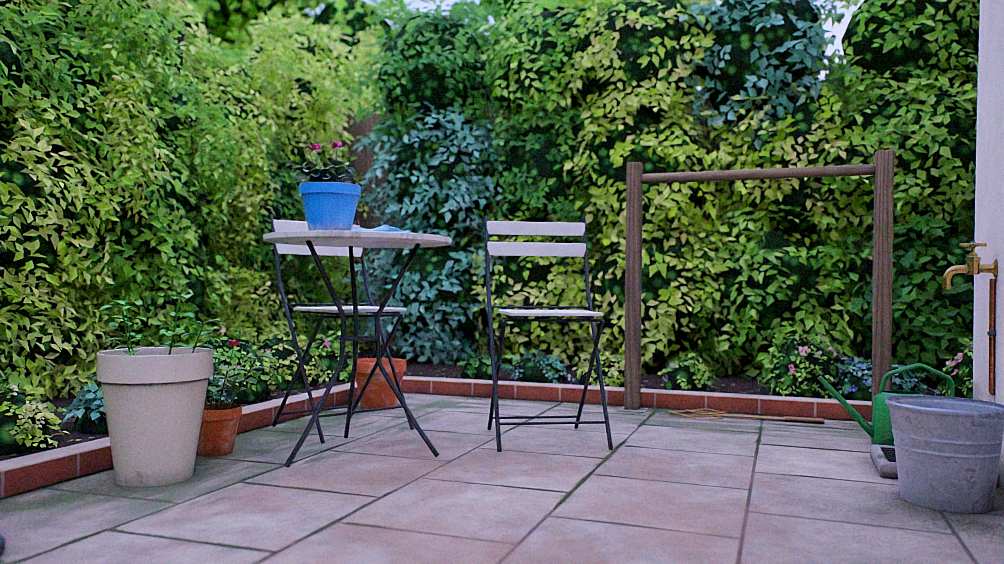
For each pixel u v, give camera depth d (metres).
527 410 3.518
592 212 4.717
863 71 4.388
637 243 3.512
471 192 4.917
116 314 3.901
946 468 2.002
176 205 3.950
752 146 4.550
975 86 4.221
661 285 4.475
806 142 4.336
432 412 3.441
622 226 4.719
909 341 4.061
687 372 3.814
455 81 5.081
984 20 2.585
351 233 2.282
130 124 3.985
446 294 4.936
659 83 4.530
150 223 3.975
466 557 1.625
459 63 4.909
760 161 4.414
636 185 3.513
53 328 3.495
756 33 4.496
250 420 2.985
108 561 1.600
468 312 4.966
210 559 1.609
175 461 2.202
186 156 4.242
